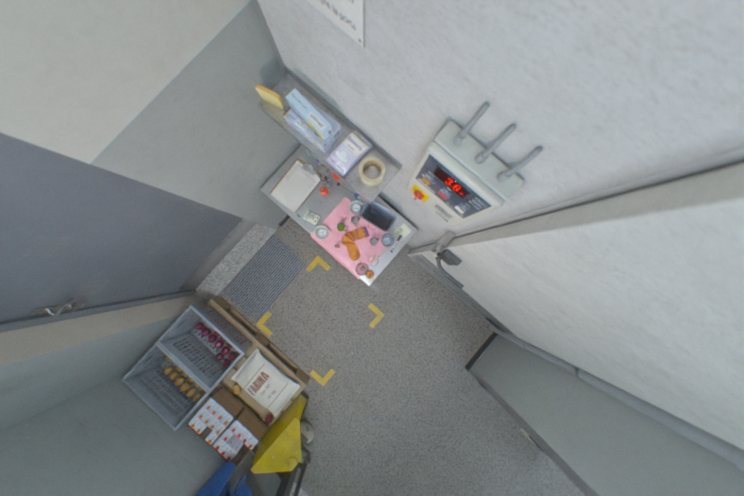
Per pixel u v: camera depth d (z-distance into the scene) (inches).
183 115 32.68
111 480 52.28
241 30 31.00
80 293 48.47
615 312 21.83
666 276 14.71
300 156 58.52
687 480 31.61
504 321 59.86
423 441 82.62
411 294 85.78
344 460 82.11
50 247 38.04
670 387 26.06
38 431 50.57
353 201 56.85
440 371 84.13
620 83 11.61
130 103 27.14
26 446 47.89
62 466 49.07
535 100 15.04
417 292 85.84
